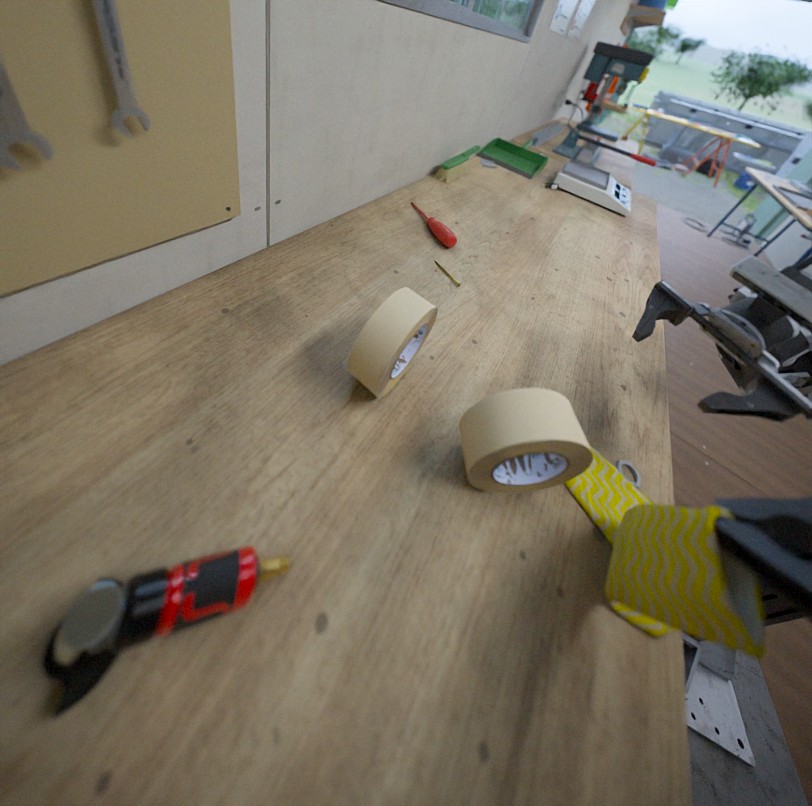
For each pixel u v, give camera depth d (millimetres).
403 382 450
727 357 509
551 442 304
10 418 325
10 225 308
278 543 295
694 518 244
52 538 268
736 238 3754
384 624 270
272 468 339
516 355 533
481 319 582
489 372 494
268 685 235
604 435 451
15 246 317
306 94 531
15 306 352
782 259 3254
